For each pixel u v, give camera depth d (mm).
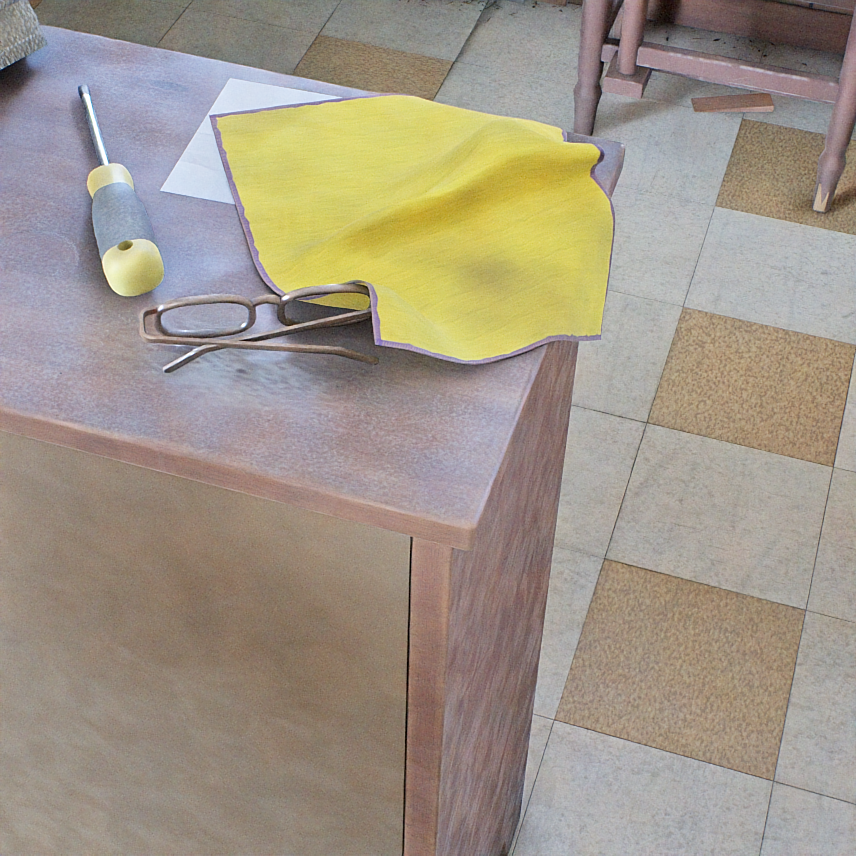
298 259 916
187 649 953
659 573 1801
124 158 992
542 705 1673
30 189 968
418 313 863
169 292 905
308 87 1051
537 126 988
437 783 970
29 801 1157
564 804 1591
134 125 1016
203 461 818
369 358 855
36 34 1057
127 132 1011
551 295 908
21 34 1047
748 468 1918
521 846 1557
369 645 892
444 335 873
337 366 866
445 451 823
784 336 2085
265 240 937
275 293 906
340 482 806
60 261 921
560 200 970
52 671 1019
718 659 1720
